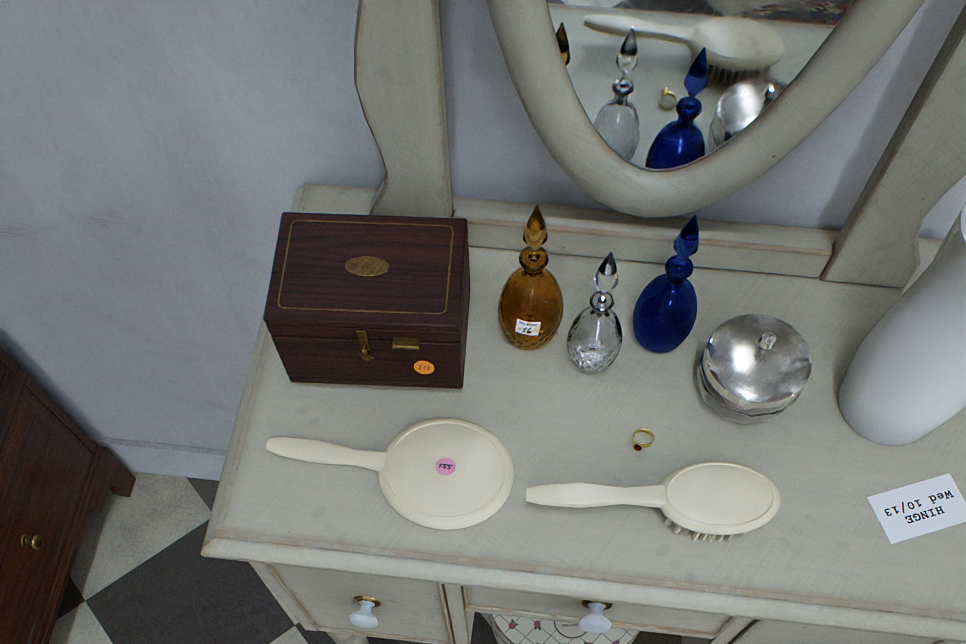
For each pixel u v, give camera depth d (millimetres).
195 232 890
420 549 652
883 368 610
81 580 1441
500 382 703
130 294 1012
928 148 593
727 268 735
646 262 744
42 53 700
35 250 953
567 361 709
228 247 907
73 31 676
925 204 640
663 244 716
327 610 851
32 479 1204
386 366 663
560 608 745
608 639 1228
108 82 720
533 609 759
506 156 744
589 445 682
